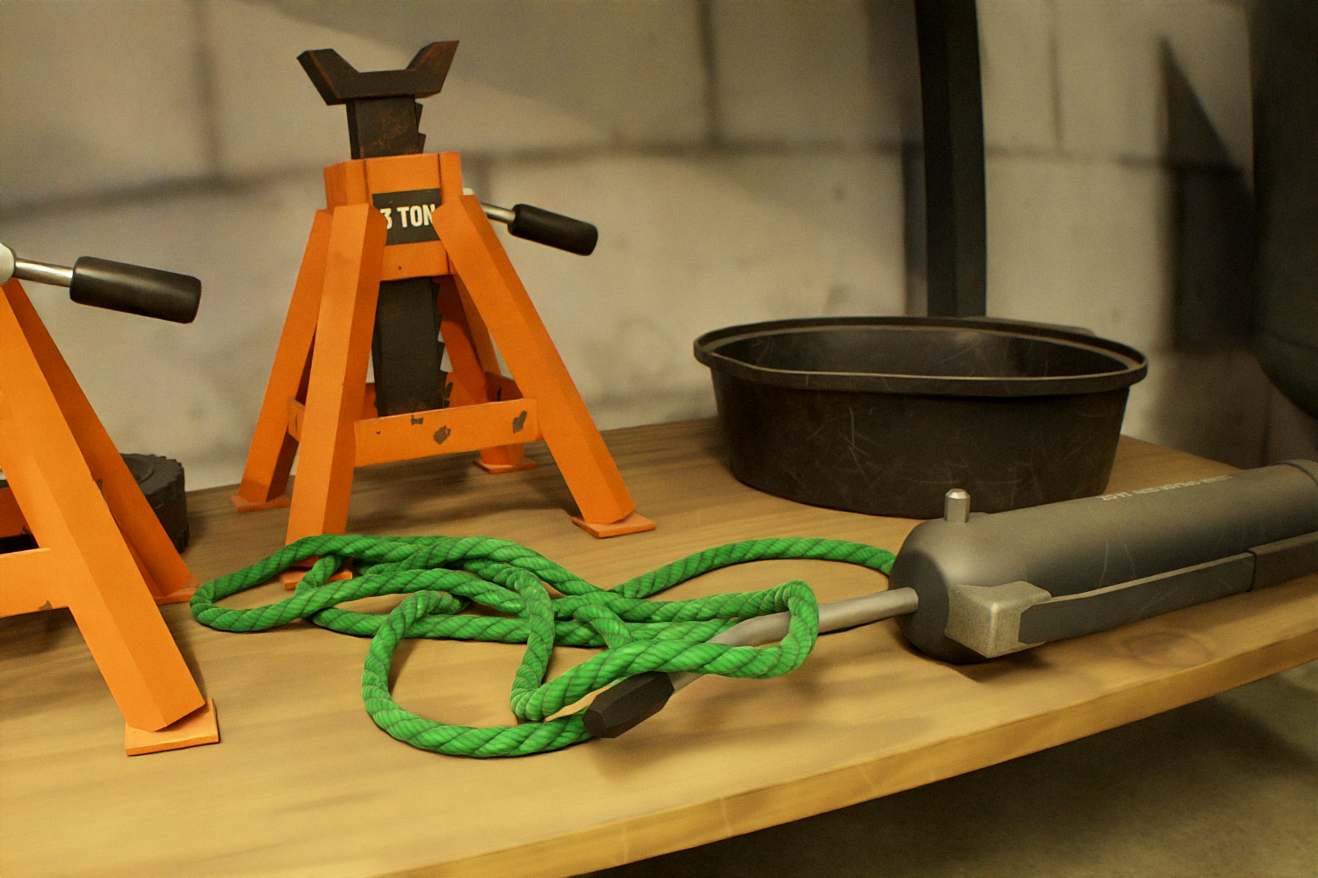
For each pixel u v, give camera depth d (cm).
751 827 36.4
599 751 39.5
